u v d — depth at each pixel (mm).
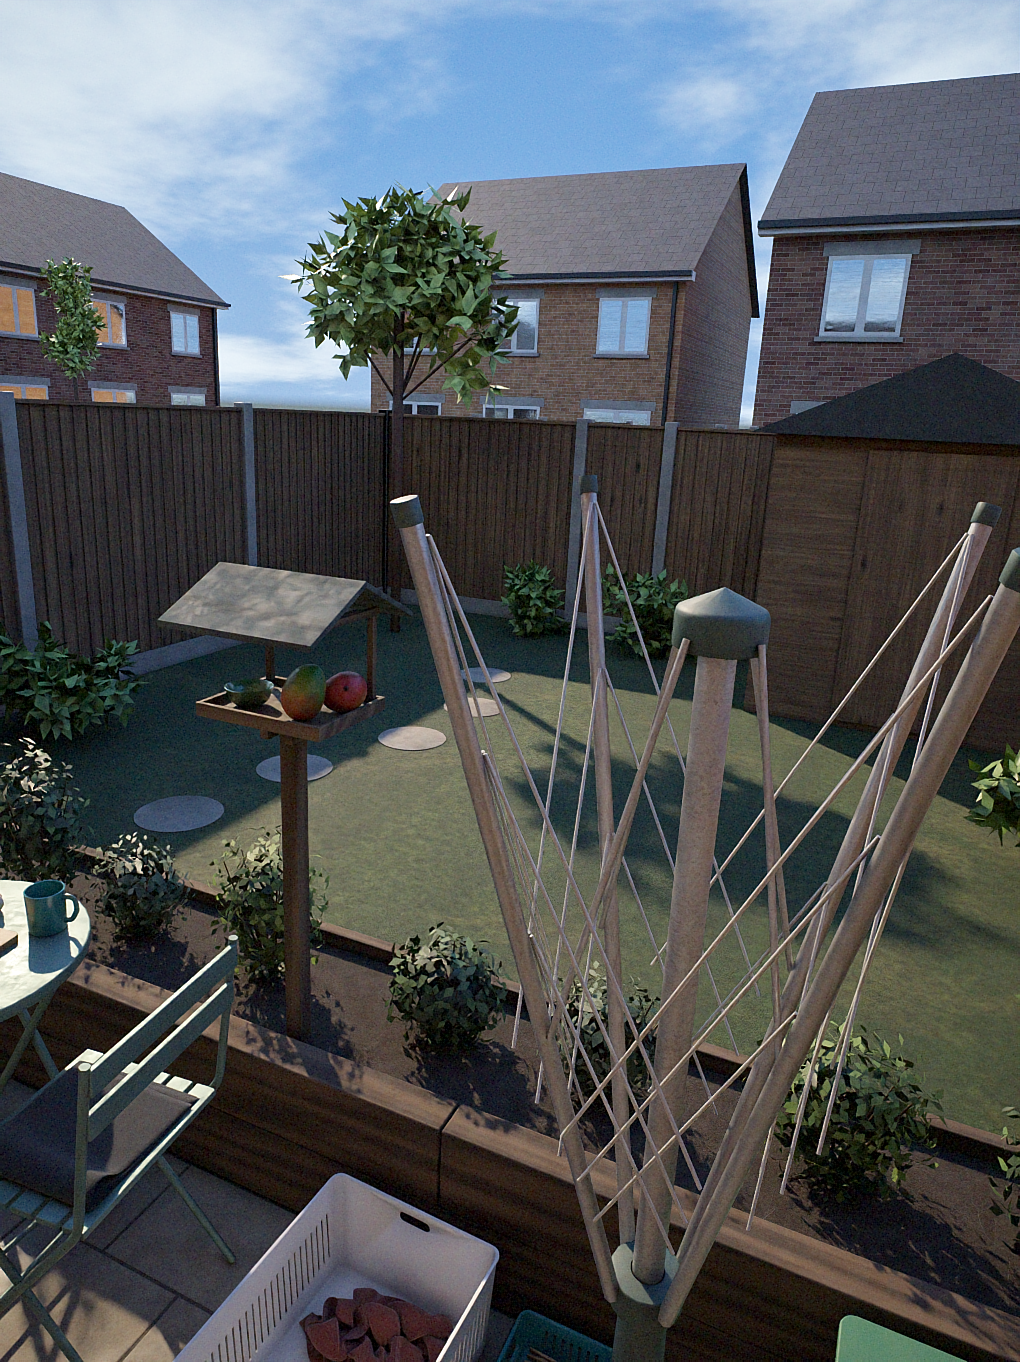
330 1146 2041
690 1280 1011
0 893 2129
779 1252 1645
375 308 6712
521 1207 1841
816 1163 1829
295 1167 2109
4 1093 2471
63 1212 1603
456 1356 1683
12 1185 1653
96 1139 1757
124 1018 2253
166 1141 1767
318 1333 1773
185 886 2800
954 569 982
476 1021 2102
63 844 2679
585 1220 1047
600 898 907
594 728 1148
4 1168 1662
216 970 1743
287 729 1837
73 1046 2375
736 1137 1090
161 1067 1636
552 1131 1959
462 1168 1885
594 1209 1038
